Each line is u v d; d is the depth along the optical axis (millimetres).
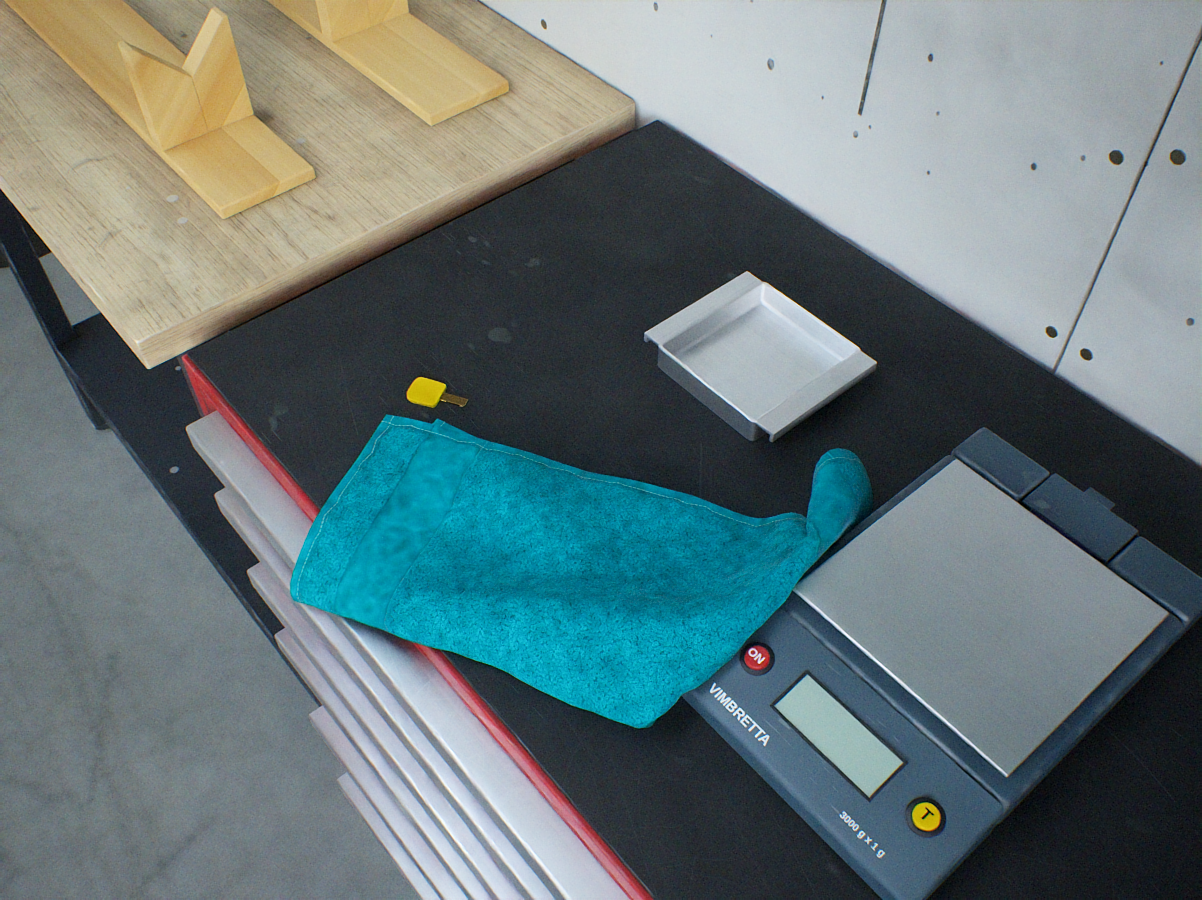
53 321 1805
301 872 1495
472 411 791
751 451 766
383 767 953
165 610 1763
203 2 1171
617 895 597
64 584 1796
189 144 983
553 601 647
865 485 703
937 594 637
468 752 651
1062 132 718
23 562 1824
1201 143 651
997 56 727
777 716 609
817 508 666
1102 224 729
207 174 954
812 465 757
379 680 770
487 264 895
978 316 854
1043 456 762
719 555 688
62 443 1991
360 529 712
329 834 1528
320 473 754
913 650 613
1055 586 640
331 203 947
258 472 789
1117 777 612
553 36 1106
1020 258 795
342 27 1091
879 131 838
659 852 586
